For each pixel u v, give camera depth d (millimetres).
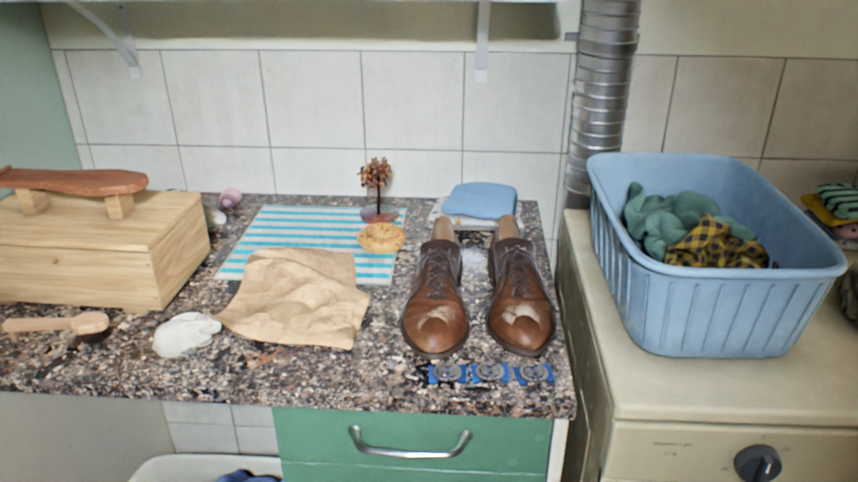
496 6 1180
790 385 782
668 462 786
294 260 1073
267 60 1256
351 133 1317
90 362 887
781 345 809
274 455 1786
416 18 1200
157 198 1065
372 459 943
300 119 1310
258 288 1039
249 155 1356
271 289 1032
